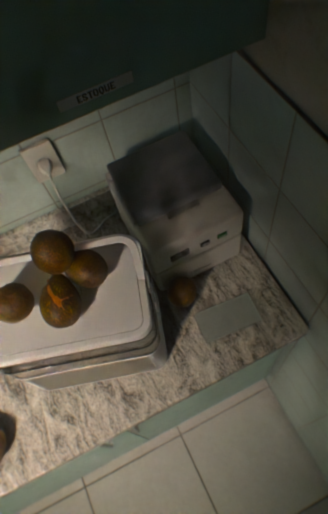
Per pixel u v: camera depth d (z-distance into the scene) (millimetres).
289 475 1581
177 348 970
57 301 675
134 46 504
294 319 970
